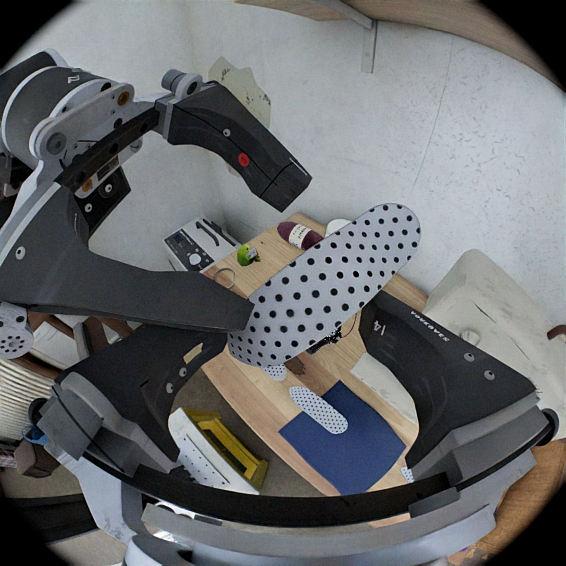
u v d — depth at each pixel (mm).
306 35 246
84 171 53
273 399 339
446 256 381
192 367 81
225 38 345
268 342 85
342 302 78
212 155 858
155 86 479
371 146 368
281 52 314
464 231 315
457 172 262
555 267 158
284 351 83
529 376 102
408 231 84
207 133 89
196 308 54
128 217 766
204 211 1071
